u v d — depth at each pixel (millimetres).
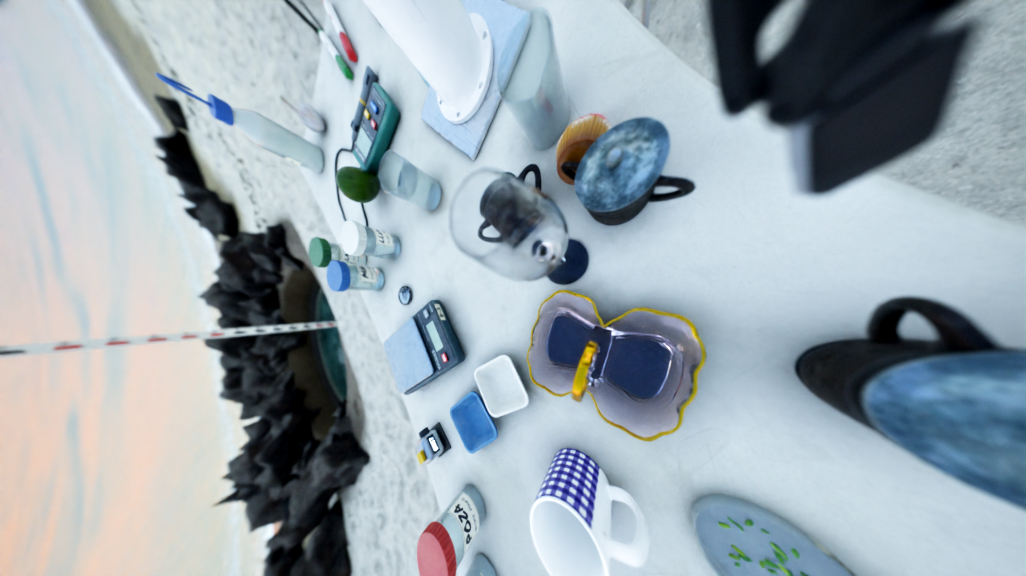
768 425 249
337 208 718
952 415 160
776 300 241
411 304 551
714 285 260
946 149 664
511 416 405
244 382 3881
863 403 173
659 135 216
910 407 166
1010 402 154
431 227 502
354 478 2214
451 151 461
